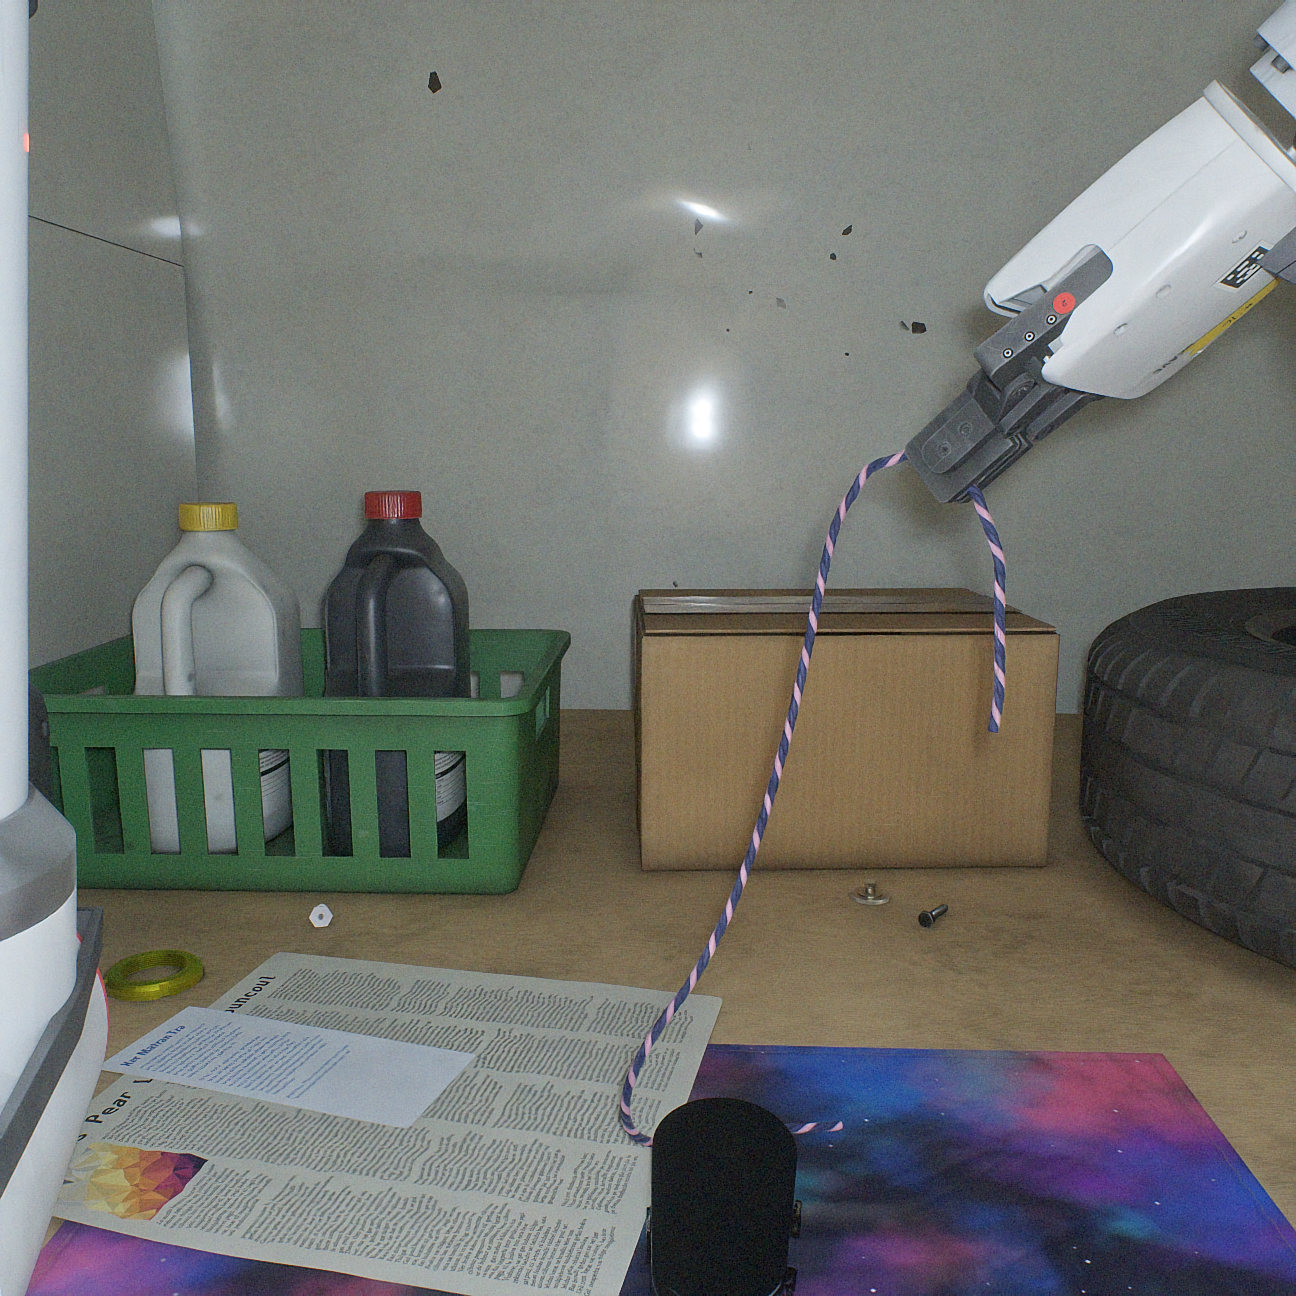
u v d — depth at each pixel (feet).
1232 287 1.408
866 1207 1.782
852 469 4.952
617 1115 2.021
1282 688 2.454
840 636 3.070
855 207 4.666
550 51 4.560
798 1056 2.217
